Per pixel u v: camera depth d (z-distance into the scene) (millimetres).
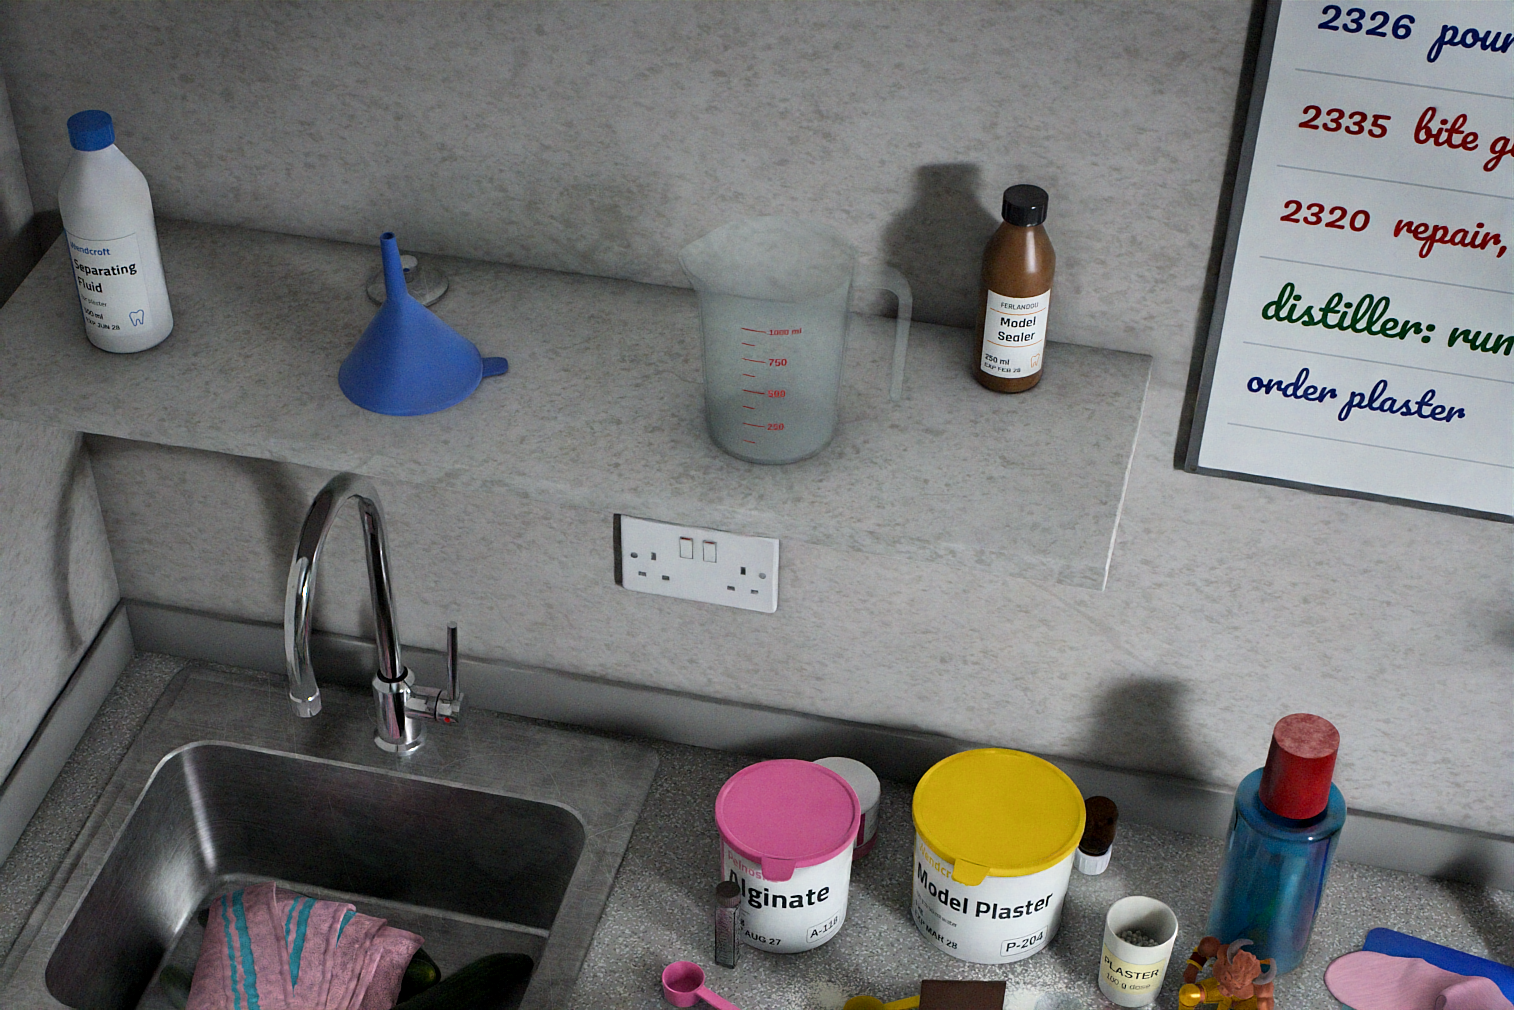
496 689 2325
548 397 1844
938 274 1878
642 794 2266
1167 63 1703
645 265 1940
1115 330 1875
